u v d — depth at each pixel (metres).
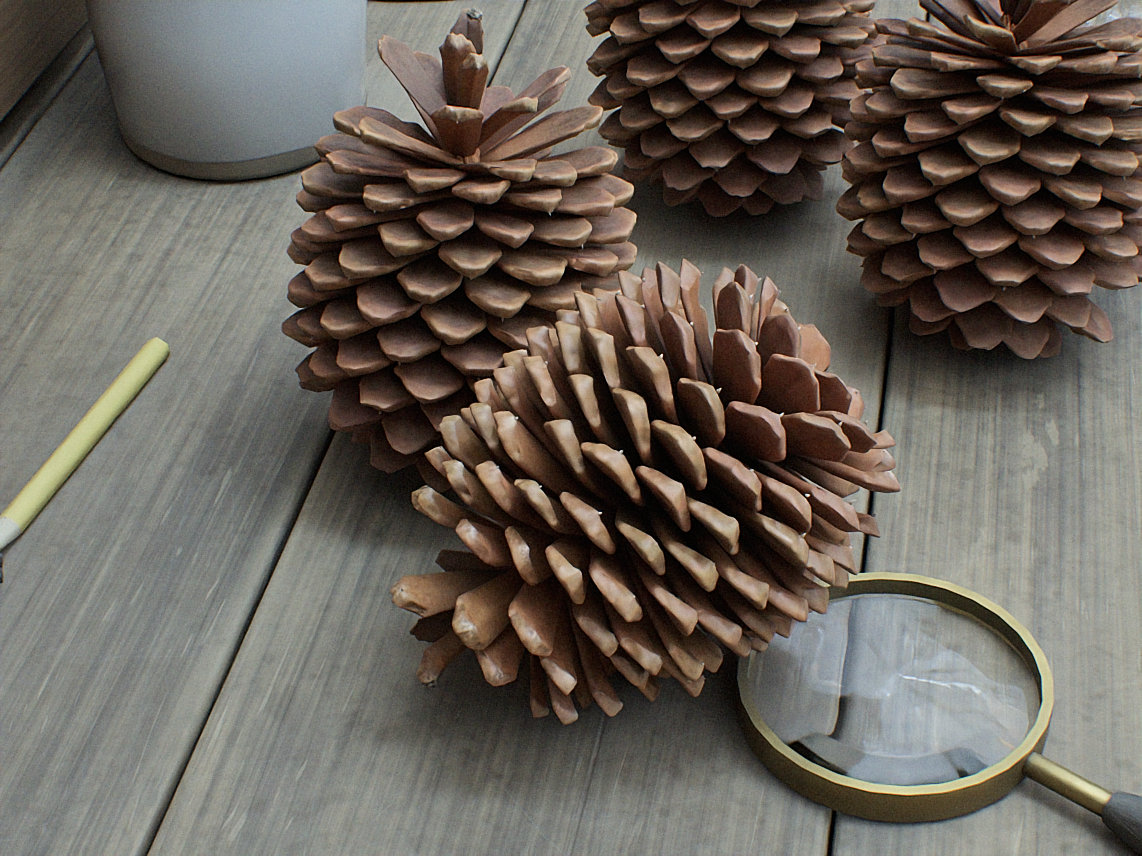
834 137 0.635
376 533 0.547
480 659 0.457
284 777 0.480
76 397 0.596
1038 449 0.568
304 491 0.564
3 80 0.689
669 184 0.631
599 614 0.456
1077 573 0.529
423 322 0.520
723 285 0.484
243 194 0.681
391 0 0.786
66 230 0.666
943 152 0.559
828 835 0.467
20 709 0.499
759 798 0.472
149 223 0.668
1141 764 0.478
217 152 0.676
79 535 0.549
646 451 0.439
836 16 0.610
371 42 0.761
